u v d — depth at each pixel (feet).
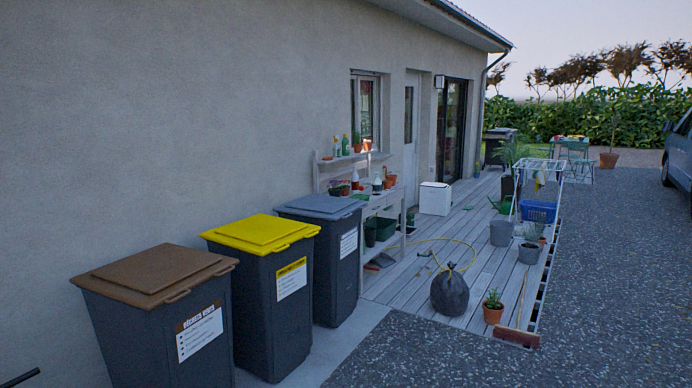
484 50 26.107
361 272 11.028
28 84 5.388
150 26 6.717
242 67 8.562
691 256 13.576
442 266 12.998
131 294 5.076
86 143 6.092
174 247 6.532
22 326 5.693
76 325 6.316
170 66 7.119
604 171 29.203
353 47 12.329
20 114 5.354
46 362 6.021
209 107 7.954
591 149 41.563
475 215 18.649
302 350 8.147
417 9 13.972
